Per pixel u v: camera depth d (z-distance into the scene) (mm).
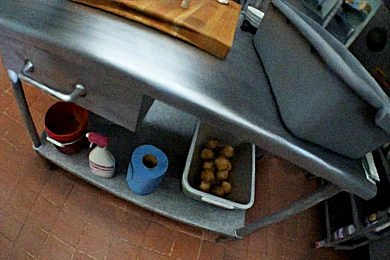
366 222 980
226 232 903
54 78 372
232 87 382
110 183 834
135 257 875
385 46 1971
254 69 476
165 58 356
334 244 1117
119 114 410
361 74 481
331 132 338
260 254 1127
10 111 991
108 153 729
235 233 910
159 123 1149
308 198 579
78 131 734
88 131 935
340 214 1348
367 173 417
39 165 922
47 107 1148
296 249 1234
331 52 240
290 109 352
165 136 1112
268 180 1540
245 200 920
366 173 418
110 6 383
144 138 1050
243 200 934
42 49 303
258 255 1119
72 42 294
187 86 330
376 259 960
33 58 340
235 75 416
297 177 1699
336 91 263
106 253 829
